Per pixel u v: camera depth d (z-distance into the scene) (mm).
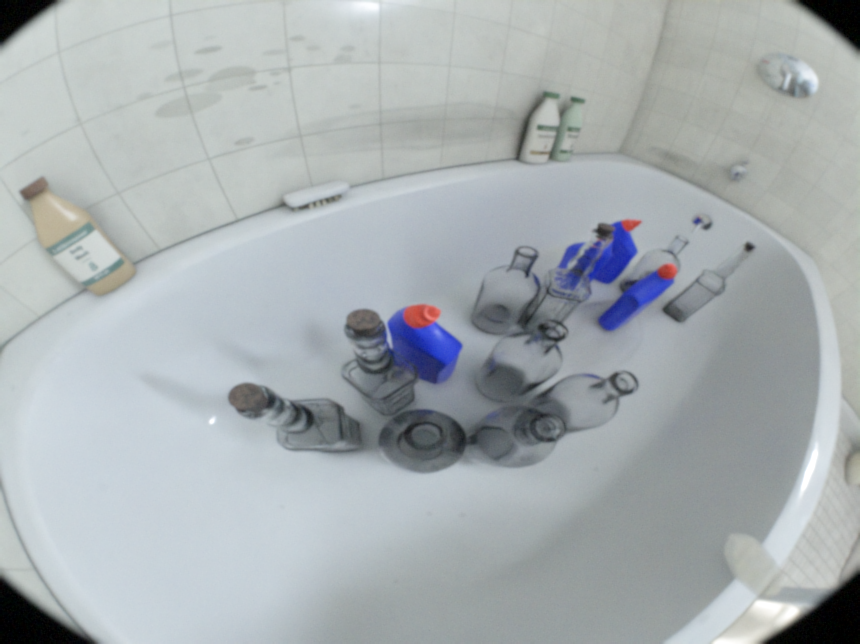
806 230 401
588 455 373
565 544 250
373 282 481
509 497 332
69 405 175
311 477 341
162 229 262
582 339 532
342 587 207
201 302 306
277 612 127
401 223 423
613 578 145
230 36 119
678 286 657
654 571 123
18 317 168
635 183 680
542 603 146
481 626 128
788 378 240
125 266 233
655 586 100
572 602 130
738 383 349
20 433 100
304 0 109
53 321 196
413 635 123
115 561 75
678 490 237
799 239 433
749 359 376
